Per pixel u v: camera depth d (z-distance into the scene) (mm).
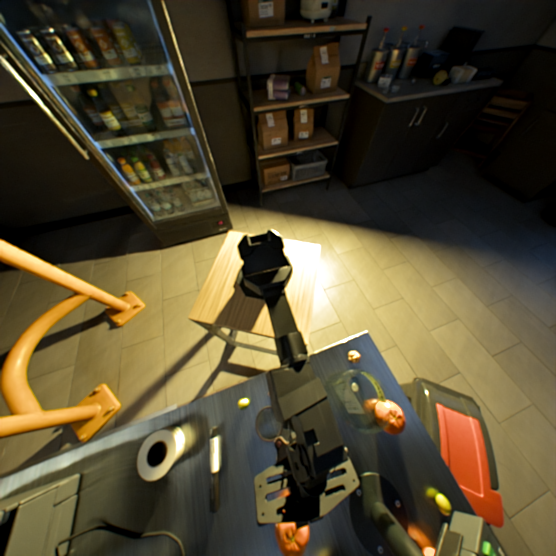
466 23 1742
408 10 1536
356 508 371
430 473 400
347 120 2018
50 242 1909
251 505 377
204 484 392
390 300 1577
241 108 1690
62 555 337
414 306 1550
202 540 354
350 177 2245
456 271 1726
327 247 1873
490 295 1600
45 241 1916
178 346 1388
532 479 1029
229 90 1564
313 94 1553
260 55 1459
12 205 1702
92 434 1105
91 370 1307
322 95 1541
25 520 304
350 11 1431
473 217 2093
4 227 1822
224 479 396
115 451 418
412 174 2523
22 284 1659
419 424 443
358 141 1961
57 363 1330
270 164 1956
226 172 2120
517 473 1041
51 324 1121
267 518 231
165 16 790
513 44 2041
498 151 2635
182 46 1297
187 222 1670
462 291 1621
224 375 1290
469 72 1655
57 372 1300
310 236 1949
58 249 1862
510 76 2346
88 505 377
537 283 1661
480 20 1760
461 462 705
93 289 1225
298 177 2098
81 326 1465
